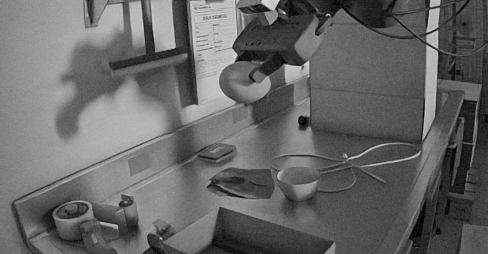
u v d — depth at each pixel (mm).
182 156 1160
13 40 708
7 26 687
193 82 1129
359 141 1235
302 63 539
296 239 656
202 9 1110
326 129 1346
